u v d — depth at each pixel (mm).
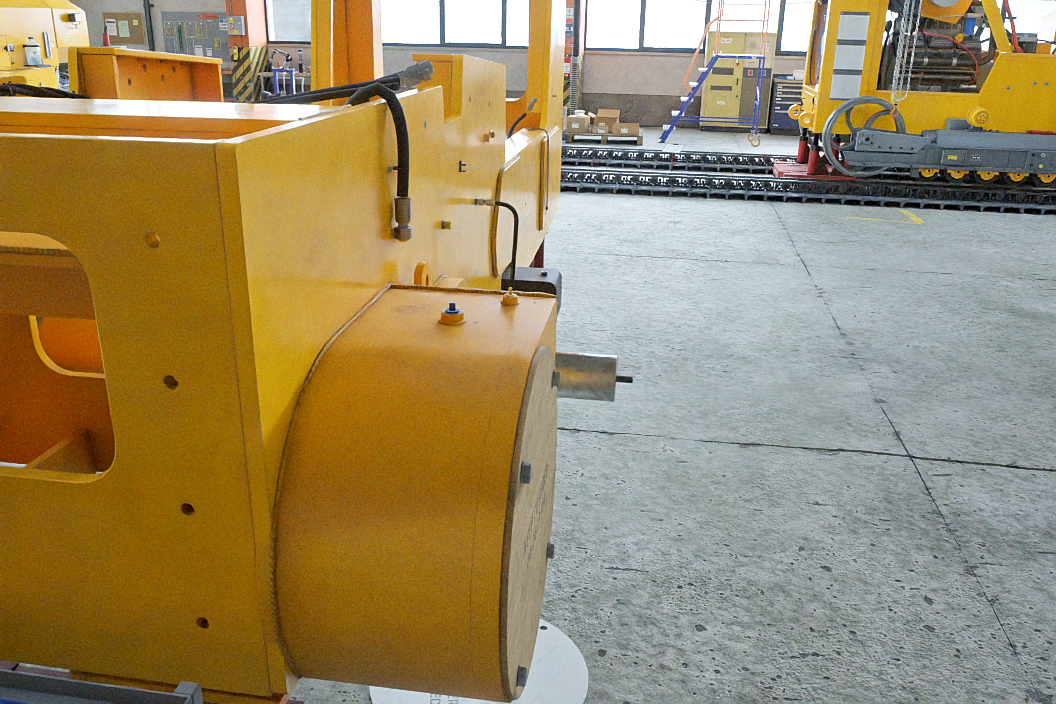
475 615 1393
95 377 2144
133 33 17154
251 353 1310
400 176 1911
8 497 1474
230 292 1281
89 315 1676
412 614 1411
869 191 9802
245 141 1233
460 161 2552
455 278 2436
